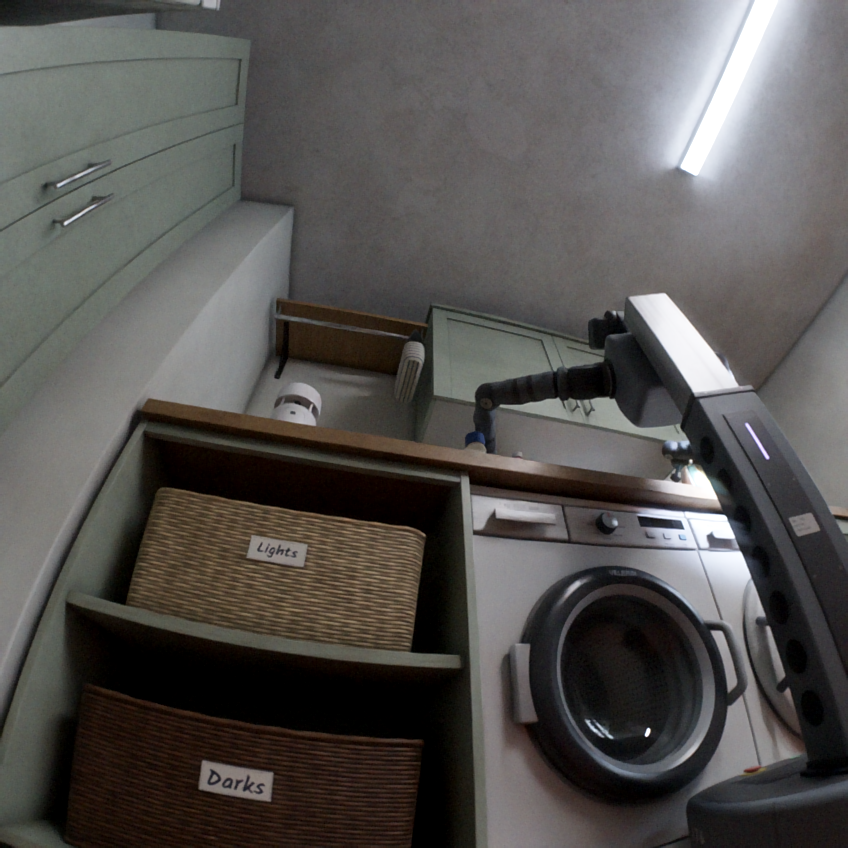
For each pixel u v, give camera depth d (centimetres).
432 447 84.2
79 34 38.9
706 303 193.6
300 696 90.6
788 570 43.1
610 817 45.8
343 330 176.7
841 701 29.9
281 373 178.7
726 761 53.2
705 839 31.9
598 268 184.3
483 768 47.3
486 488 86.2
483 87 128.2
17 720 33.5
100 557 59.2
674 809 46.8
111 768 37.5
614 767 48.5
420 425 161.0
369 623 64.3
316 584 66.1
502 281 191.8
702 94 119.2
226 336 121.1
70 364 74.9
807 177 134.7
